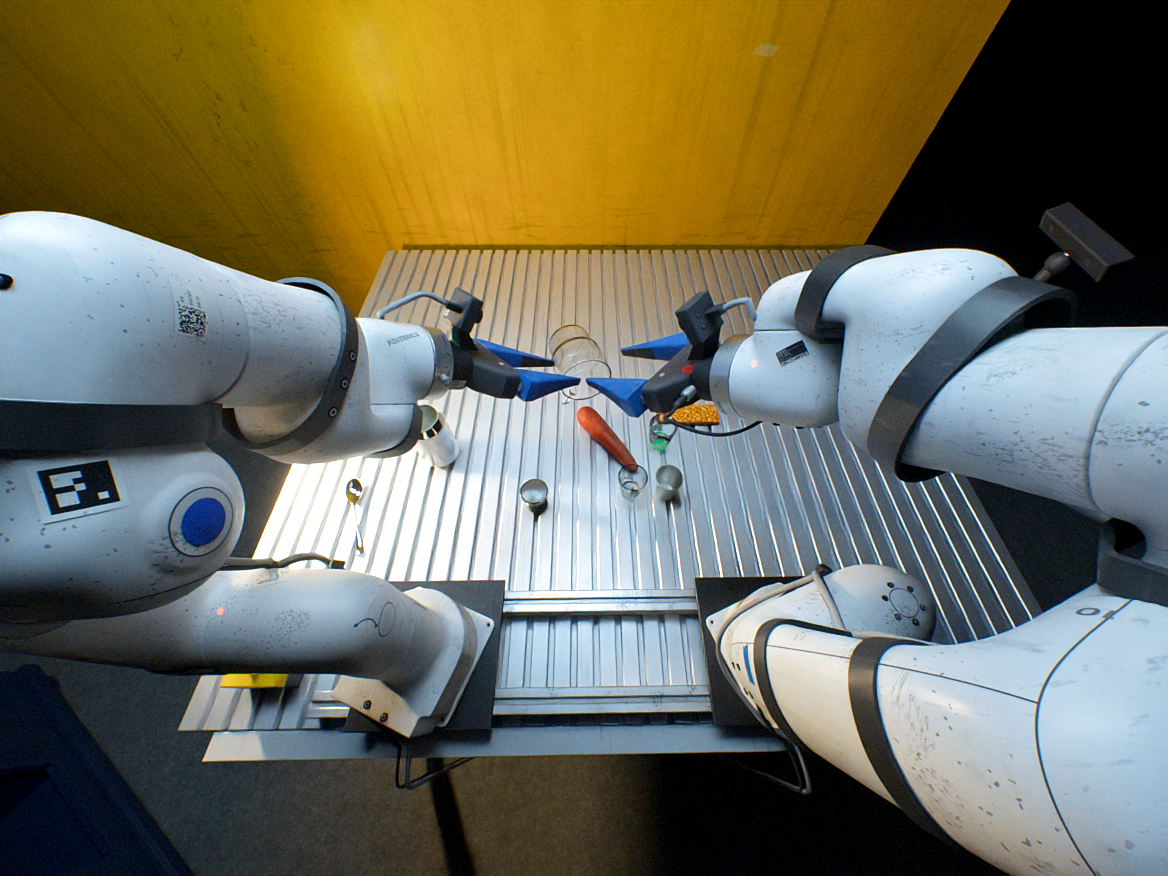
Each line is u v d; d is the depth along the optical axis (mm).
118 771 1158
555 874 1054
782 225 1095
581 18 762
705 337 373
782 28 774
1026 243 2364
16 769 977
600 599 594
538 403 817
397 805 1124
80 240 151
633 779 1158
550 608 582
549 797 1135
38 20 764
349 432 297
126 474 157
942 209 2802
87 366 147
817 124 903
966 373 199
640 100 867
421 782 506
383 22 767
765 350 329
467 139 927
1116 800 115
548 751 521
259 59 811
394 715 446
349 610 315
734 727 536
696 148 942
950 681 156
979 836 147
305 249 1153
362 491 702
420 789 1142
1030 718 133
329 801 1127
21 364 139
